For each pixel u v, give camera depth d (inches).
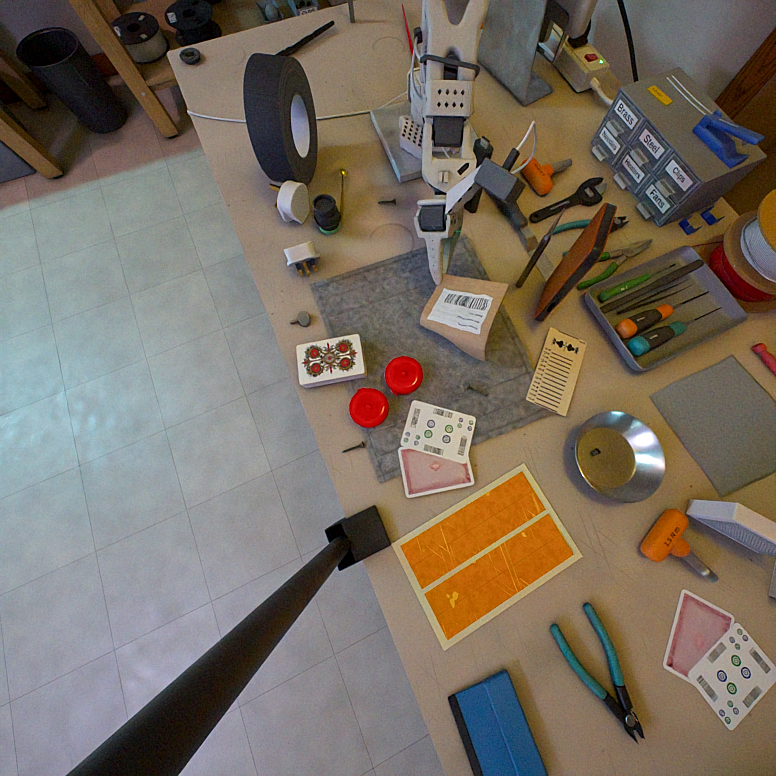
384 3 25.48
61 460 44.10
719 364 17.56
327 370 16.38
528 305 18.43
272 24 24.59
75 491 43.05
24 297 50.65
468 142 14.10
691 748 13.08
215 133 21.55
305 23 24.68
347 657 38.52
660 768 12.89
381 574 14.60
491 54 22.47
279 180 18.91
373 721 36.90
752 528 13.15
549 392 16.86
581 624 14.20
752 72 23.82
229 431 45.53
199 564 40.94
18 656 38.03
